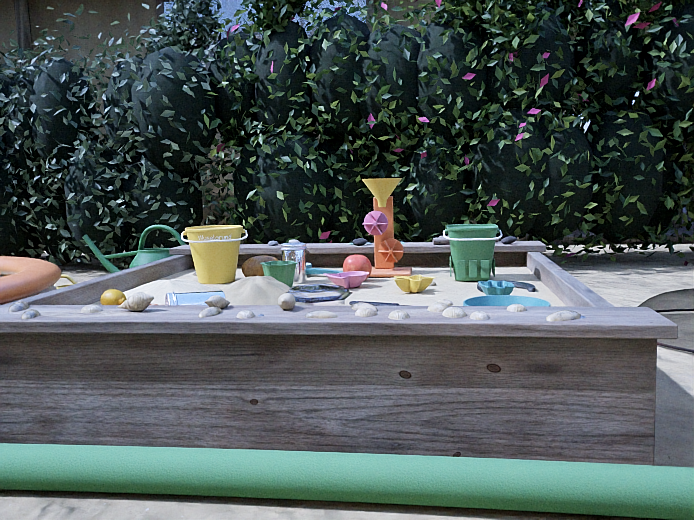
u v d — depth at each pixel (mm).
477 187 3076
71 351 1069
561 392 967
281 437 1037
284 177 3122
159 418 1062
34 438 1097
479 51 2976
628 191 3076
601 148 3119
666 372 1494
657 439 1120
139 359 1054
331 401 1018
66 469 943
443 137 3110
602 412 962
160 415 1061
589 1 3125
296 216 3165
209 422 1051
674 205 3281
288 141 3177
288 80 3069
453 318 984
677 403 1287
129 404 1066
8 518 905
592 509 846
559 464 872
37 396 1087
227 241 1780
